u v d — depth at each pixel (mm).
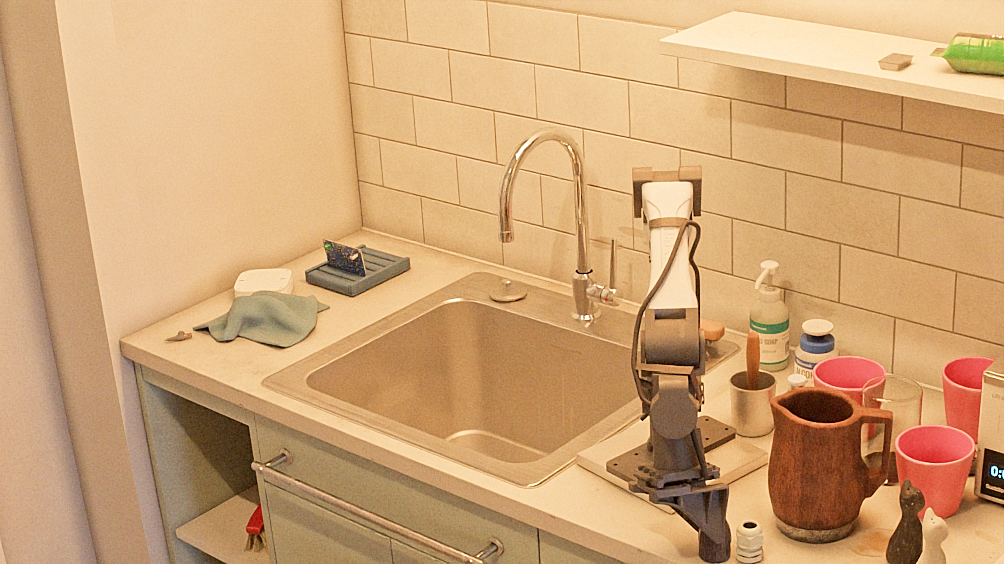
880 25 2237
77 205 2635
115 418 2796
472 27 2764
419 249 3028
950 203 2252
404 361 2738
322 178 3035
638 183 2036
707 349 2552
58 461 2932
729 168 2500
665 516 2104
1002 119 2148
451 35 2804
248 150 2874
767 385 2306
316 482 2510
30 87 2615
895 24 2220
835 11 2280
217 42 2761
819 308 2475
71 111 2553
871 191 2337
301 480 2537
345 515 2489
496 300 2782
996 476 2034
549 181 2769
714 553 1984
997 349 2280
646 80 2550
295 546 2618
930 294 2328
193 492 2918
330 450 2454
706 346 2562
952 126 2206
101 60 2576
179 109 2729
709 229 2570
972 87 1979
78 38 2530
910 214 2305
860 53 2147
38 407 2870
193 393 2670
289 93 2921
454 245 2987
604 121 2639
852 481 1982
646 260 2683
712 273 2597
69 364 2845
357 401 2665
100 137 2611
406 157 2992
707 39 2251
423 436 2346
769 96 2402
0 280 2747
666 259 1984
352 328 2717
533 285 2834
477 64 2787
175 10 2672
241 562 2786
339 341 2663
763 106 2416
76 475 2973
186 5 2688
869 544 2002
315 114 2983
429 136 2931
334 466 2462
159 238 2758
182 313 2820
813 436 1952
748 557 1978
